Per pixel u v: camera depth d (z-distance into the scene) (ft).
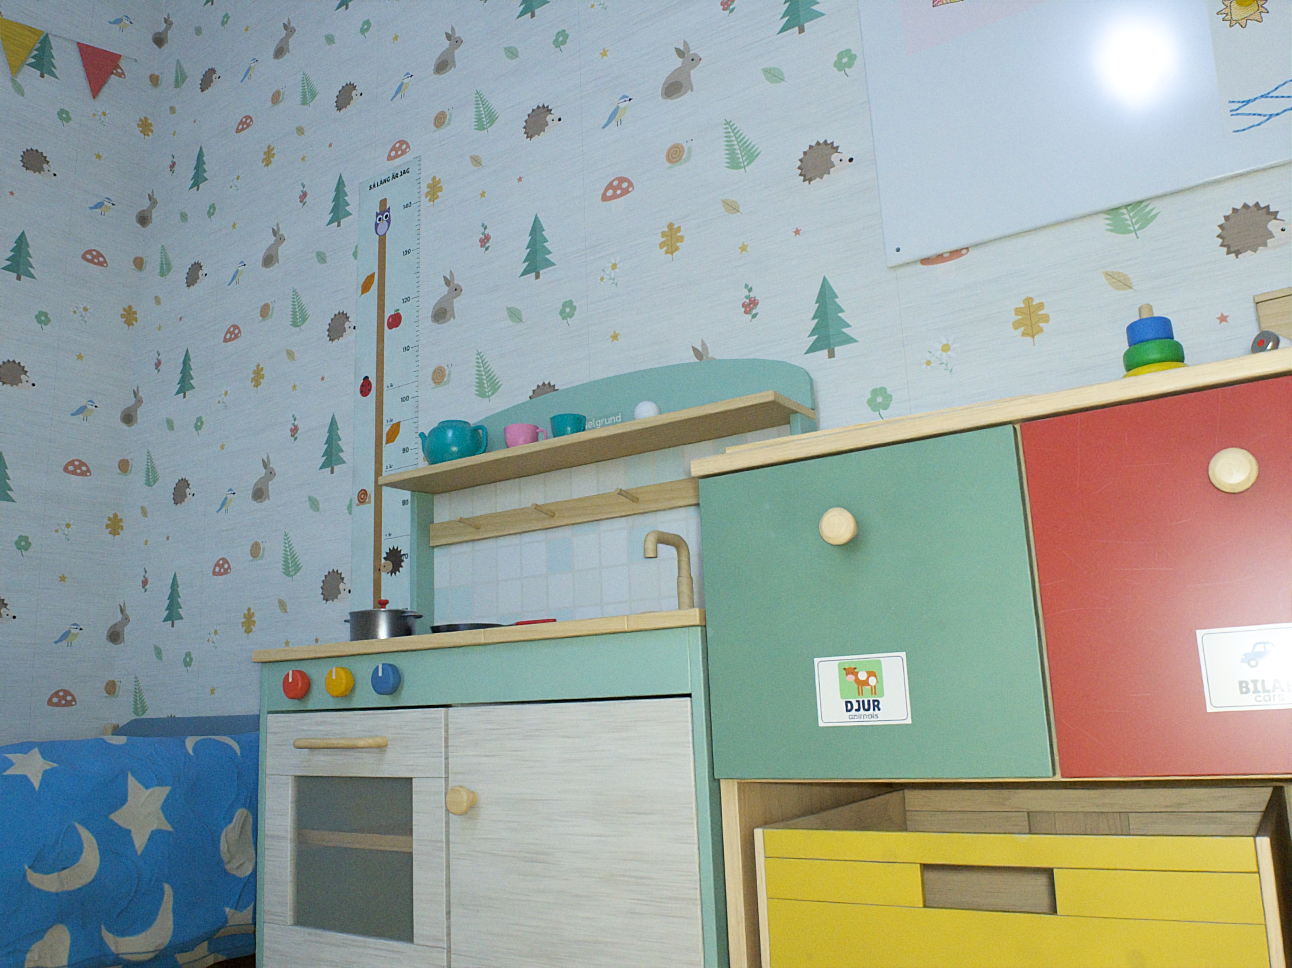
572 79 5.992
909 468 2.958
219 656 7.028
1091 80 4.256
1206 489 2.516
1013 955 2.653
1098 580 2.627
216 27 8.386
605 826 3.653
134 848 4.868
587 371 5.587
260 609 6.851
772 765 3.052
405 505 6.214
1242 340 3.827
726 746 3.146
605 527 5.238
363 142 7.009
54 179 7.907
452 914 3.981
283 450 6.971
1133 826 3.637
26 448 7.437
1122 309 4.092
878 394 4.627
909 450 2.966
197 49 8.503
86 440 7.837
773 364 4.840
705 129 5.395
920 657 2.856
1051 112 4.333
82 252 8.025
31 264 7.661
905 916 2.826
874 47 4.861
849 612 2.993
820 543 3.077
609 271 5.610
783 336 4.945
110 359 8.102
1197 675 2.464
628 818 3.605
